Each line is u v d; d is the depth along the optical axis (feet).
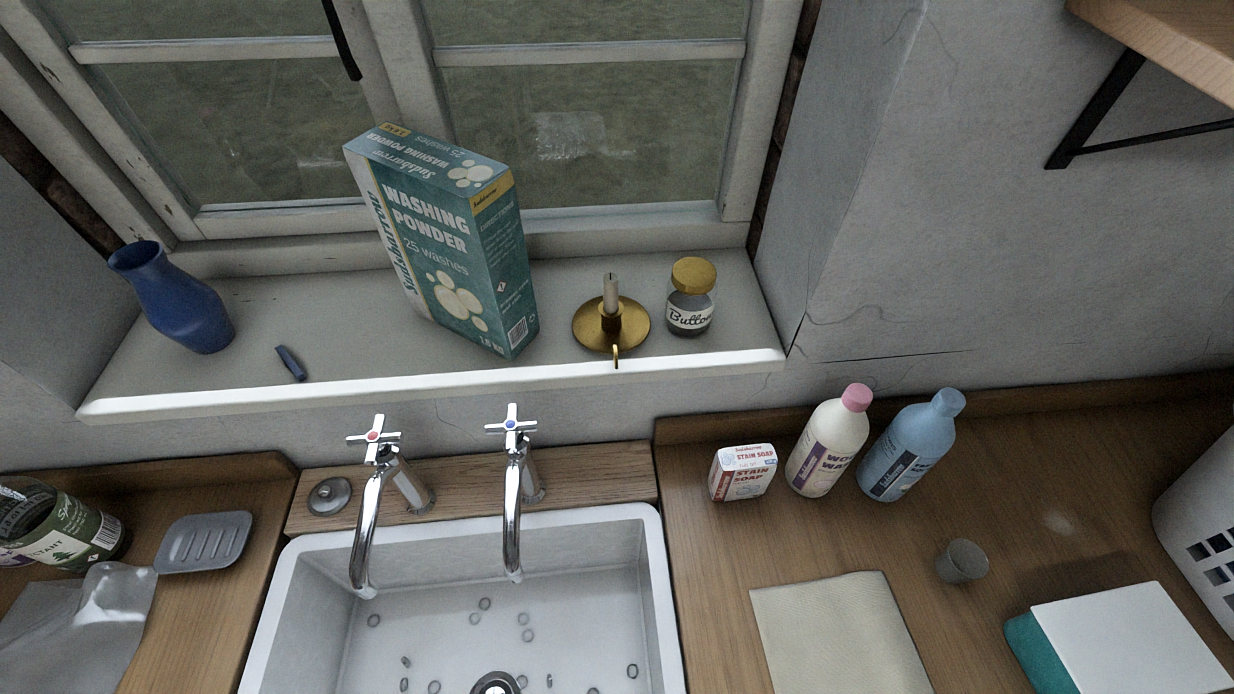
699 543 2.734
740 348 2.639
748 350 2.632
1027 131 1.767
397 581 3.207
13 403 2.285
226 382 2.465
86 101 2.222
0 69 2.026
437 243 2.144
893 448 2.568
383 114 2.394
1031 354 2.872
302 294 2.831
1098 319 2.673
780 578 2.631
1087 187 1.985
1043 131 1.773
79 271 2.438
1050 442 3.140
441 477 2.943
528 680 3.004
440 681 2.995
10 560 2.538
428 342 2.634
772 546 2.730
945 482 2.968
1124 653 2.179
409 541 2.759
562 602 3.265
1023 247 2.200
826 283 2.254
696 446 3.089
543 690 2.975
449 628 3.166
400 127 2.125
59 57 2.088
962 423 3.214
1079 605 2.293
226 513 2.724
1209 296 2.627
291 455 2.867
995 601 2.578
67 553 2.403
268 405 2.430
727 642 2.449
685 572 2.642
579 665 3.054
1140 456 3.090
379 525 2.795
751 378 2.755
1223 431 3.205
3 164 2.146
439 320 2.664
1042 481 2.981
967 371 2.941
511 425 2.331
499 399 2.661
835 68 1.944
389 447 2.498
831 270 2.194
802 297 2.405
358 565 2.051
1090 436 3.170
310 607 2.777
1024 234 2.141
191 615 2.487
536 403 2.719
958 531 2.793
